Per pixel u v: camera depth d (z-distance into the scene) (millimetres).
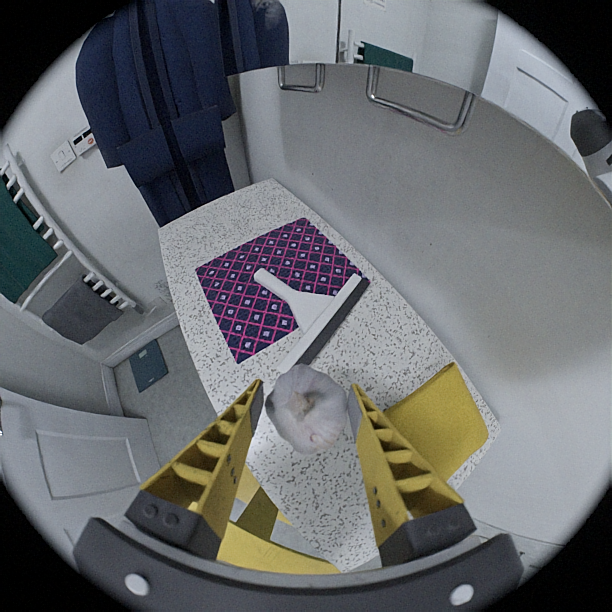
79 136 228
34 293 355
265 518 398
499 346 238
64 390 542
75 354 751
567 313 118
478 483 374
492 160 134
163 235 471
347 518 202
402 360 323
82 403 637
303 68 235
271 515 428
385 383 306
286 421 109
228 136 612
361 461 83
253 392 108
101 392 847
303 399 87
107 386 924
